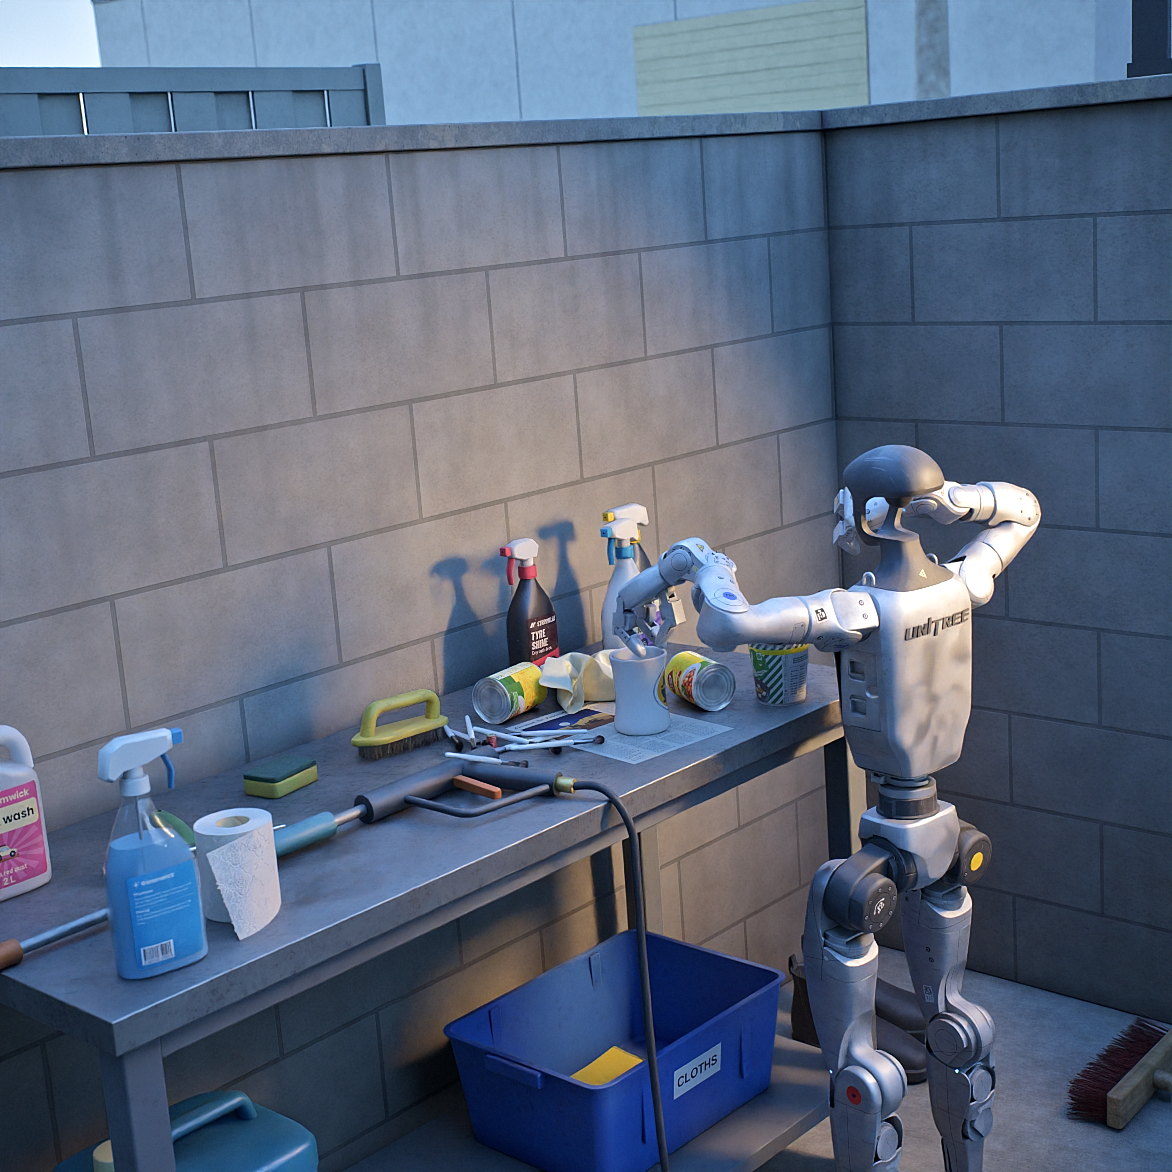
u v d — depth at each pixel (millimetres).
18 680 2483
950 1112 2920
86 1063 2622
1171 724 3495
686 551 2631
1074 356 3472
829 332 3825
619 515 3152
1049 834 3729
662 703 2757
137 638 2618
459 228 3011
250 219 2697
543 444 3209
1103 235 3383
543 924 3327
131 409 2575
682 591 3539
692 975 3195
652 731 2748
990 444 3633
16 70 4335
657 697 2748
